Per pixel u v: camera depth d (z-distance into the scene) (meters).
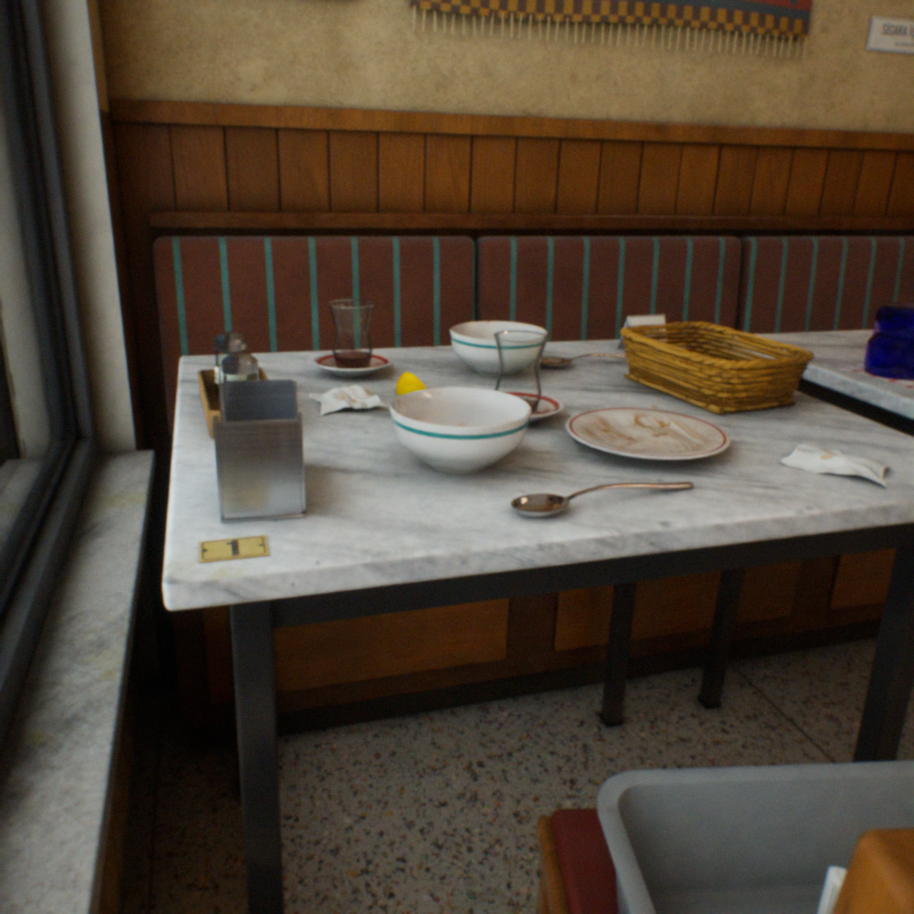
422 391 0.830
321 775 1.448
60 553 1.076
